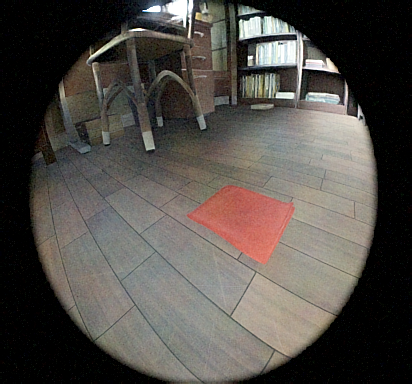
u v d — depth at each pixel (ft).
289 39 5.233
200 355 0.467
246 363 0.431
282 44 5.121
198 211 1.090
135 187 1.475
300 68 4.713
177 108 4.392
